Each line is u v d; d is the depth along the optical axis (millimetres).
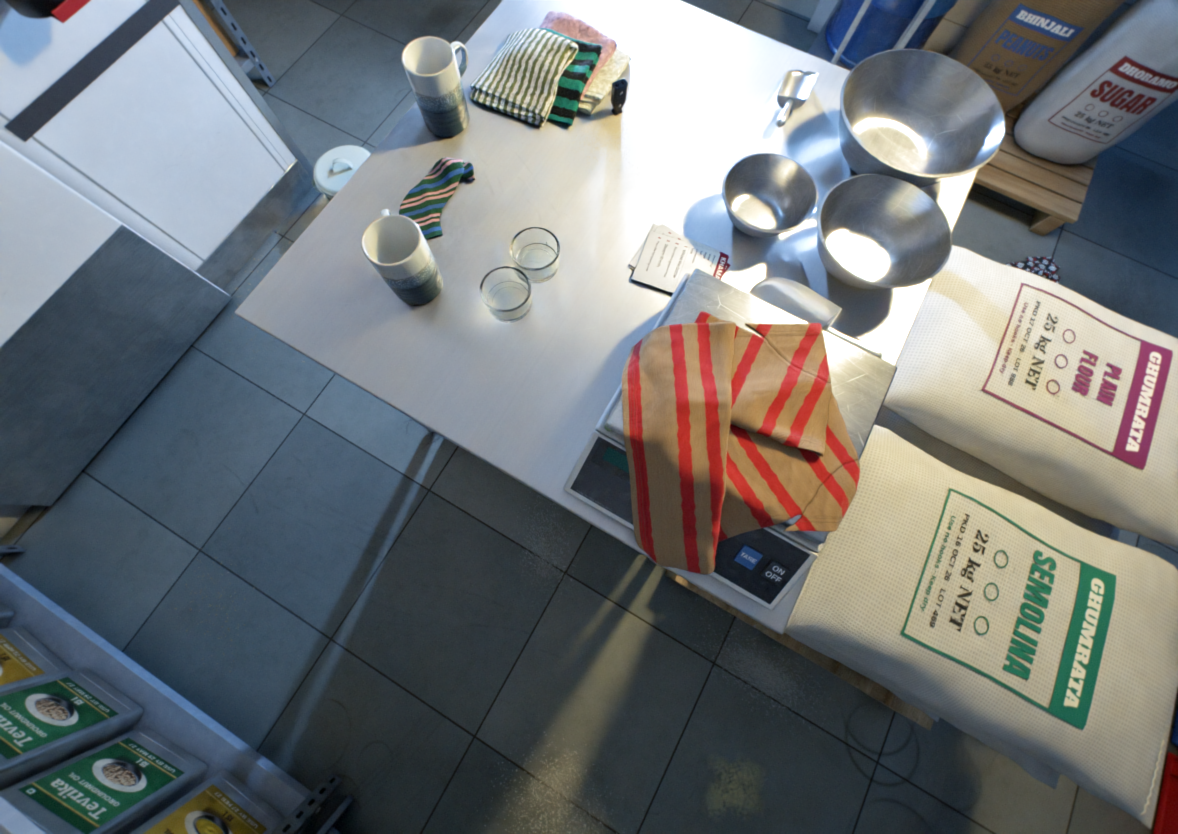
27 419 1241
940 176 646
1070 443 801
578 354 662
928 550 745
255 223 1614
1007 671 700
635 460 535
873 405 536
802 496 506
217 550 1397
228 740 1165
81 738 1026
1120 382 824
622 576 1387
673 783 1248
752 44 822
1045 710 687
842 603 743
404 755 1260
